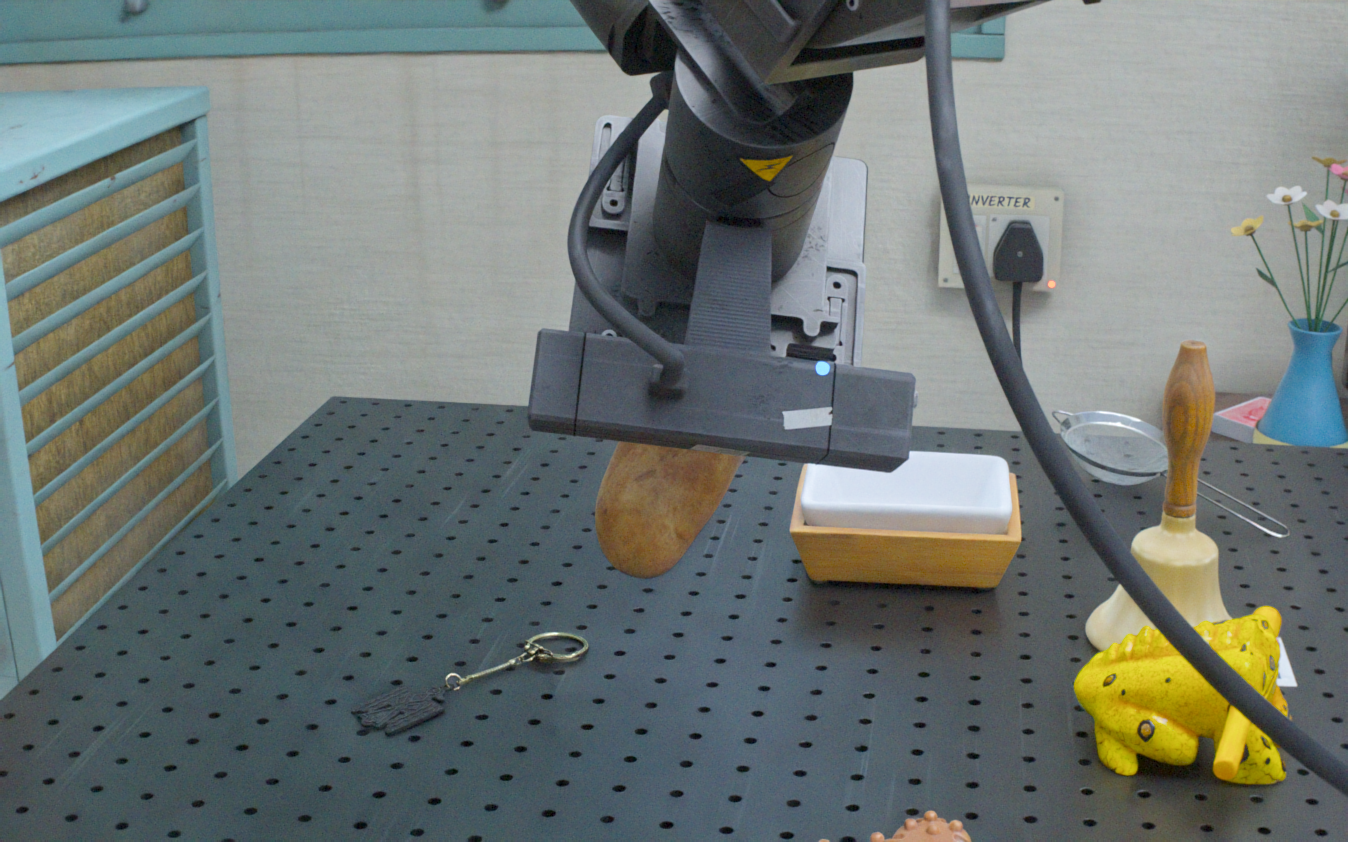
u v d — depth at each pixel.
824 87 0.516
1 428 1.328
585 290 0.525
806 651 0.834
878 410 0.539
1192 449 0.790
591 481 1.057
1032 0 0.482
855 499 0.957
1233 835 0.662
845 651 0.833
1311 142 1.587
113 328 1.555
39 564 1.392
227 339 1.852
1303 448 1.092
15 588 1.379
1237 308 1.656
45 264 1.384
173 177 1.671
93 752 0.740
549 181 1.732
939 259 1.659
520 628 0.863
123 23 1.751
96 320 1.519
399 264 1.789
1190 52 1.579
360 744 0.751
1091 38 1.592
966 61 1.621
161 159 1.608
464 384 1.823
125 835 0.676
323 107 1.744
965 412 1.741
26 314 1.387
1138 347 1.687
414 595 0.901
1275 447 1.095
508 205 1.747
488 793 0.712
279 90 1.745
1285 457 1.076
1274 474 1.048
